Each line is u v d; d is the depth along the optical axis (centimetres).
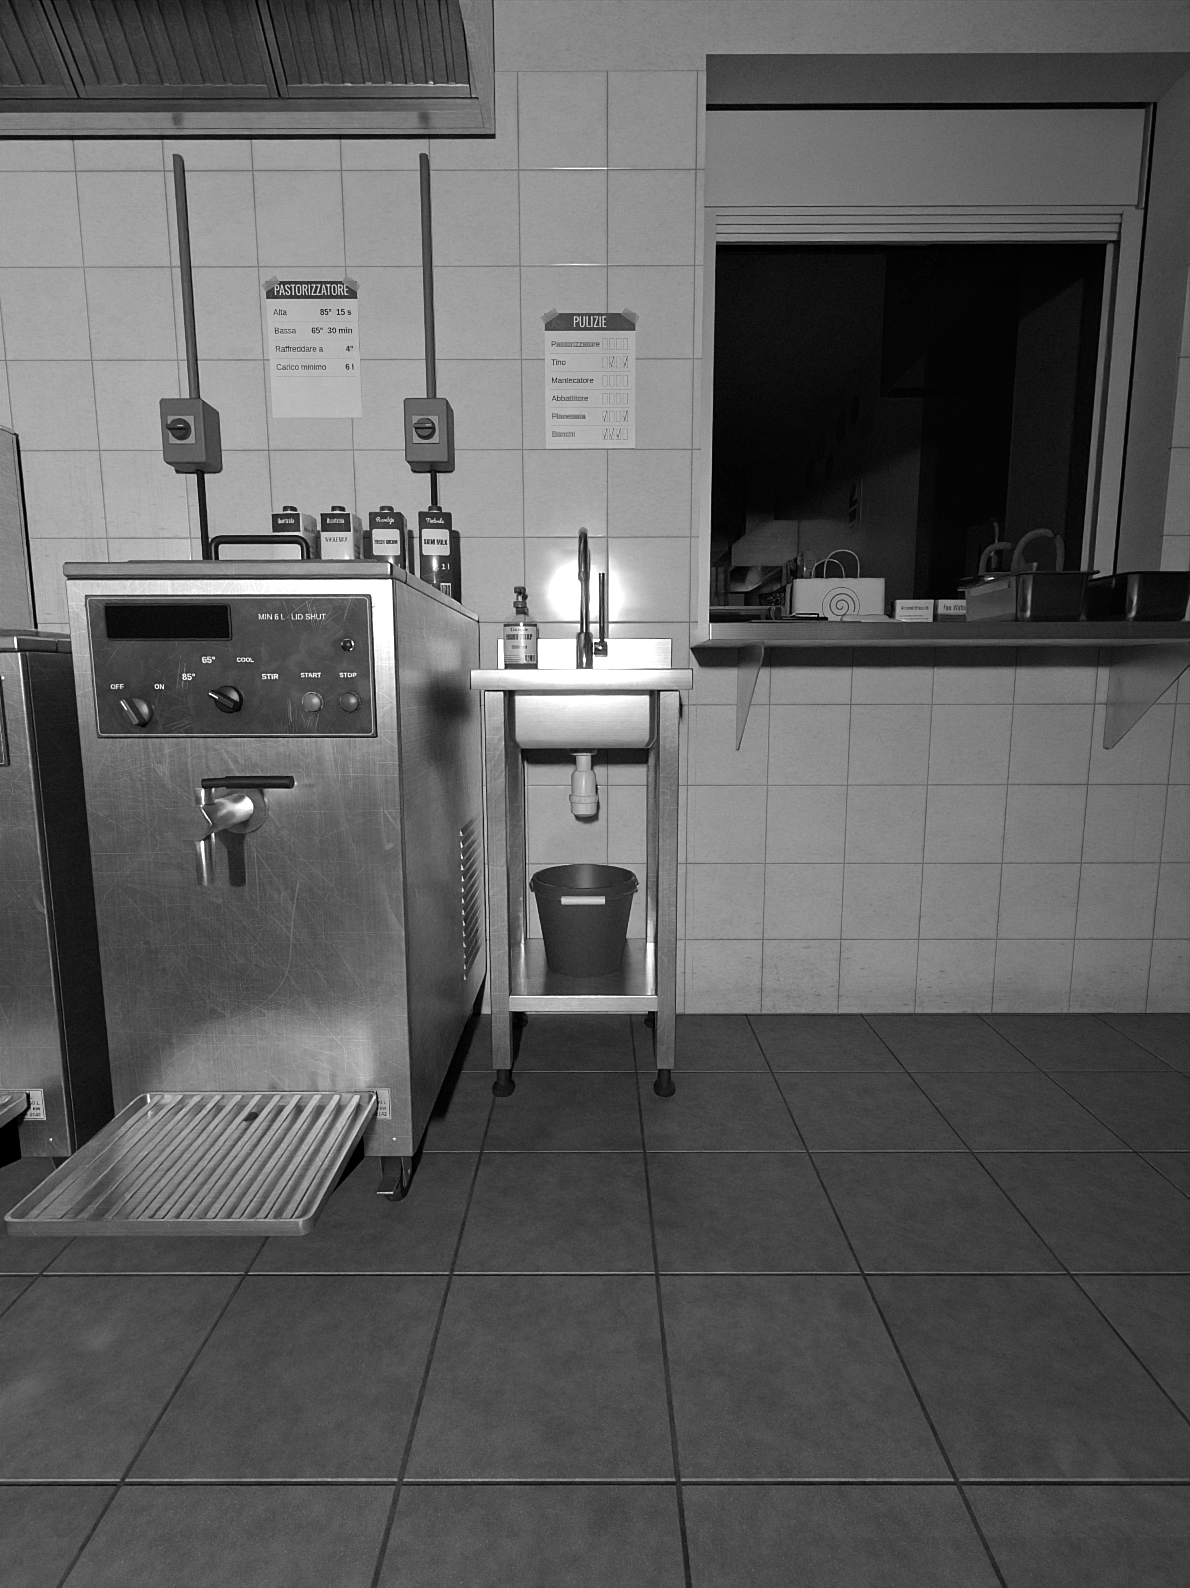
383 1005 117.6
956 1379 96.5
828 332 518.3
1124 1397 94.0
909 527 478.2
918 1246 119.3
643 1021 199.4
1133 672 182.8
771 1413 92.0
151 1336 103.1
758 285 457.1
